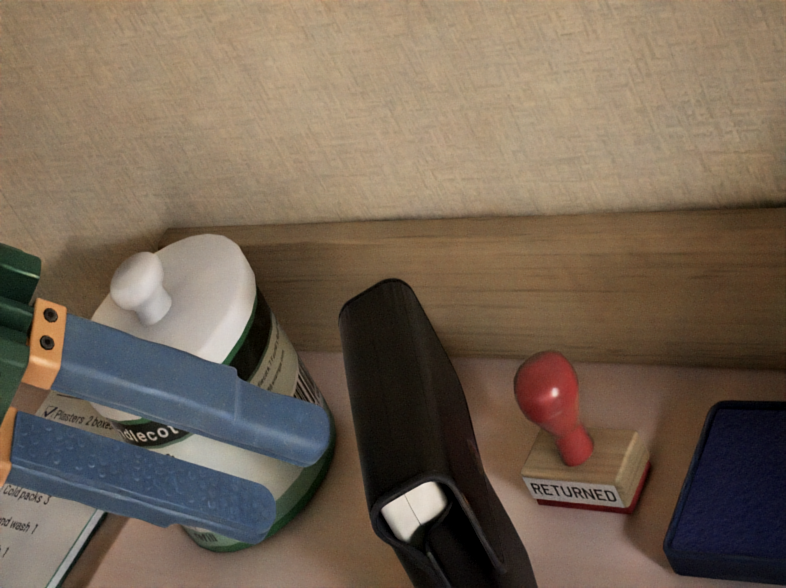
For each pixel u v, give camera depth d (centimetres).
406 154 72.6
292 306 82.5
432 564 53.3
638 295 68.6
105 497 56.2
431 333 60.4
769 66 59.1
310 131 75.0
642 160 65.5
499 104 67.5
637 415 69.9
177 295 74.8
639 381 71.2
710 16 58.9
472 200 72.5
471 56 66.4
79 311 97.8
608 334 71.3
